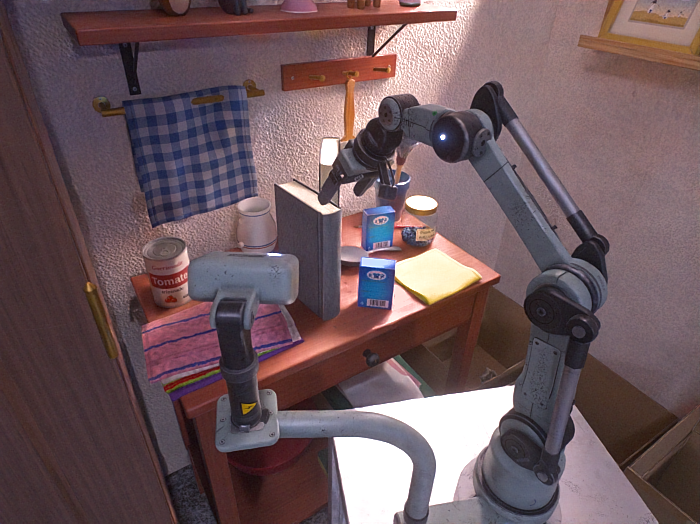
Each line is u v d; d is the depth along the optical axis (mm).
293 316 873
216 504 870
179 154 833
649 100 1142
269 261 411
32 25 696
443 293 927
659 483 1371
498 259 1719
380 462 758
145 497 447
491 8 1148
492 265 1734
